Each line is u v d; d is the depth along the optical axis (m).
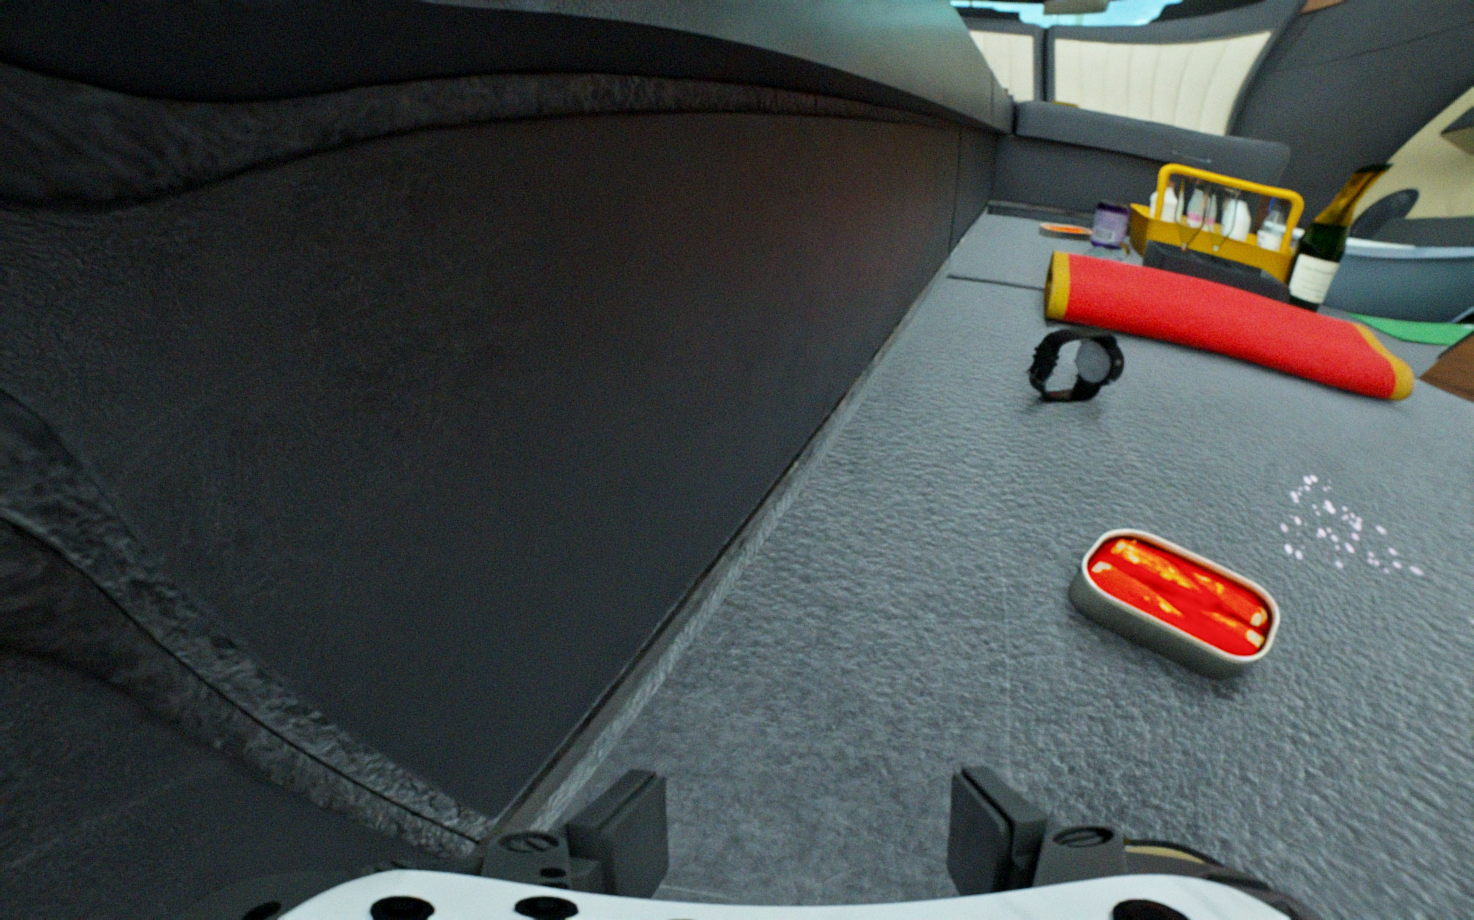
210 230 0.050
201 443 0.060
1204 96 1.073
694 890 0.164
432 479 0.100
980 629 0.262
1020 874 0.064
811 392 0.300
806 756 0.212
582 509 0.146
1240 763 0.174
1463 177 0.889
